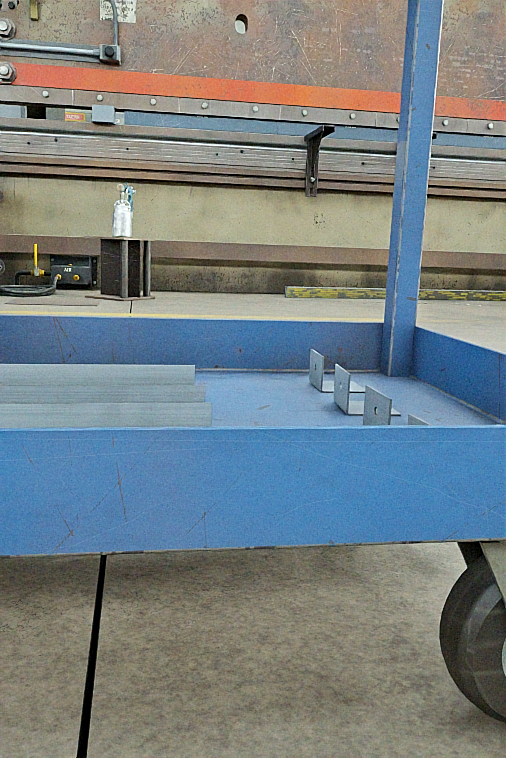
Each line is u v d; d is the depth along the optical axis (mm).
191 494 325
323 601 592
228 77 3976
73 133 3904
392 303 775
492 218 4359
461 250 4368
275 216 4135
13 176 3854
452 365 687
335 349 800
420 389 722
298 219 4161
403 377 786
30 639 520
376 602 594
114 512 320
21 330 739
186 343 771
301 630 547
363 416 553
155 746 415
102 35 3825
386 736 432
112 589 599
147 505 322
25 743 414
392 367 786
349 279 4287
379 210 4230
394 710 456
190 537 329
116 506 320
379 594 608
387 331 790
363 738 429
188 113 3981
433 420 593
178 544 329
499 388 598
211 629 543
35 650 507
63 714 440
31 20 3753
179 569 640
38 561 645
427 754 418
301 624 555
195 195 4035
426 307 3666
